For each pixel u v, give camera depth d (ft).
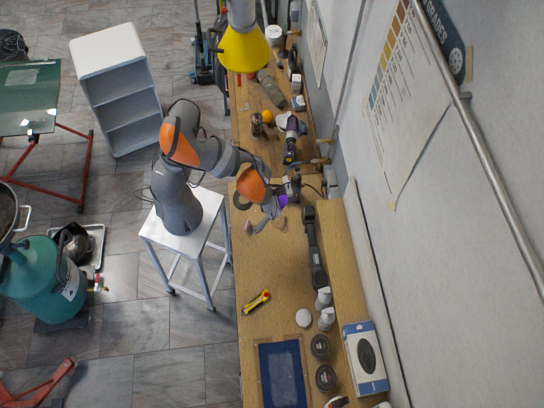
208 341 9.046
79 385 8.564
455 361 3.376
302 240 7.035
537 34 2.232
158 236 7.038
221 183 11.075
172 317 9.291
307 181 7.627
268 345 6.141
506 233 2.609
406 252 4.199
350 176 6.011
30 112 8.487
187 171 6.094
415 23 3.579
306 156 8.111
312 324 6.338
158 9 14.653
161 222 7.171
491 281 2.805
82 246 10.077
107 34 9.657
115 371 8.709
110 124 10.688
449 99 3.136
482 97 2.745
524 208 2.430
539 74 2.238
